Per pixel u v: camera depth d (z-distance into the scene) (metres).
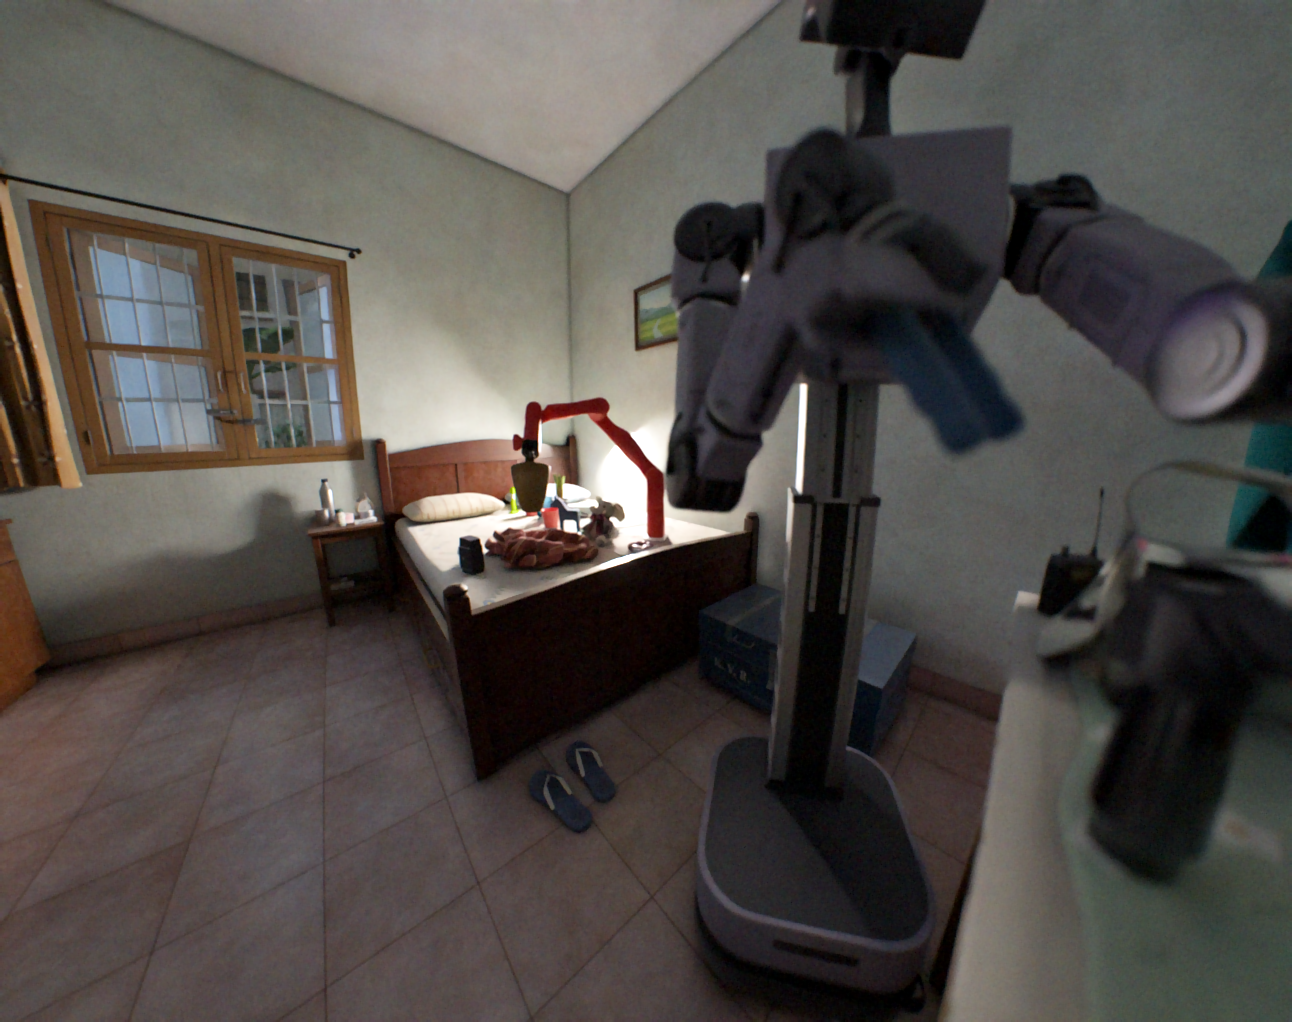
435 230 2.367
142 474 1.612
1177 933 0.139
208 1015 0.546
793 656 0.747
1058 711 0.286
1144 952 0.135
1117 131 0.887
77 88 1.297
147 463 1.635
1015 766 0.241
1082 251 0.331
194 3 1.357
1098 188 0.935
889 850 0.652
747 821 0.729
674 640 1.680
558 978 0.646
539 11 1.544
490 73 1.845
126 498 1.582
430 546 1.803
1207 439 0.854
